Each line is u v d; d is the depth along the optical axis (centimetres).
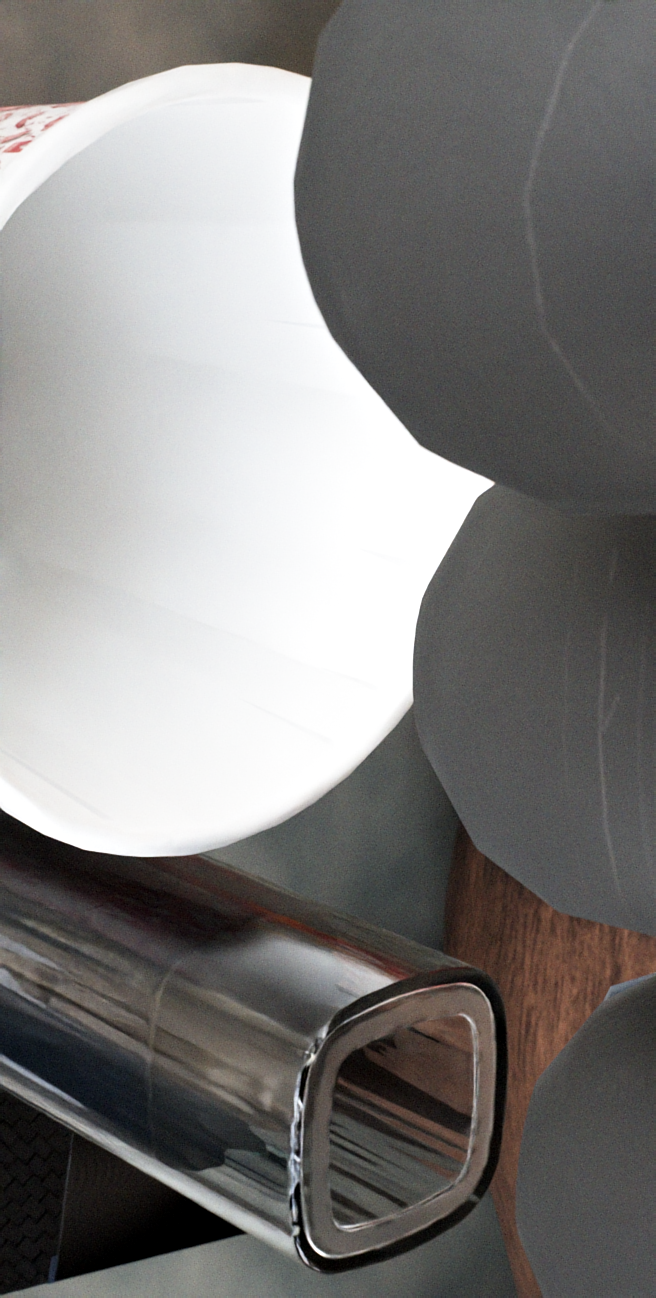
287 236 27.8
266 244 28.2
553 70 5.5
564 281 5.6
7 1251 35.5
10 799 23.9
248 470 29.6
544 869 8.4
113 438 31.1
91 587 30.3
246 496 29.6
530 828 8.3
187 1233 37.9
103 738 27.6
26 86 32.8
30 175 22.4
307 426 29.0
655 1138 9.5
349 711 27.3
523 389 5.9
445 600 8.5
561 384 5.8
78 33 33.2
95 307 30.9
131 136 27.3
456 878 37.8
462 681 8.4
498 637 8.2
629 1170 9.5
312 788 26.5
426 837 41.4
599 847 8.2
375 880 40.8
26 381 32.1
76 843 24.6
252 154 26.6
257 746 27.2
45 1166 35.7
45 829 24.3
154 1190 37.2
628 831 8.1
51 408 31.9
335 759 26.8
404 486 28.1
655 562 8.0
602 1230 9.6
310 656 28.1
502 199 5.6
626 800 8.1
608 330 5.7
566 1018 34.6
